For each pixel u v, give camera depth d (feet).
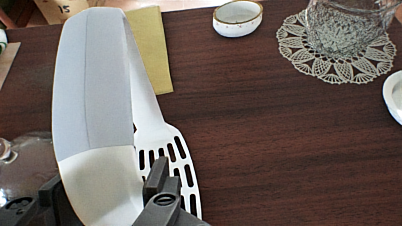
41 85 1.414
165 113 1.261
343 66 1.357
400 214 0.948
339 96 1.257
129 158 0.391
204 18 1.657
